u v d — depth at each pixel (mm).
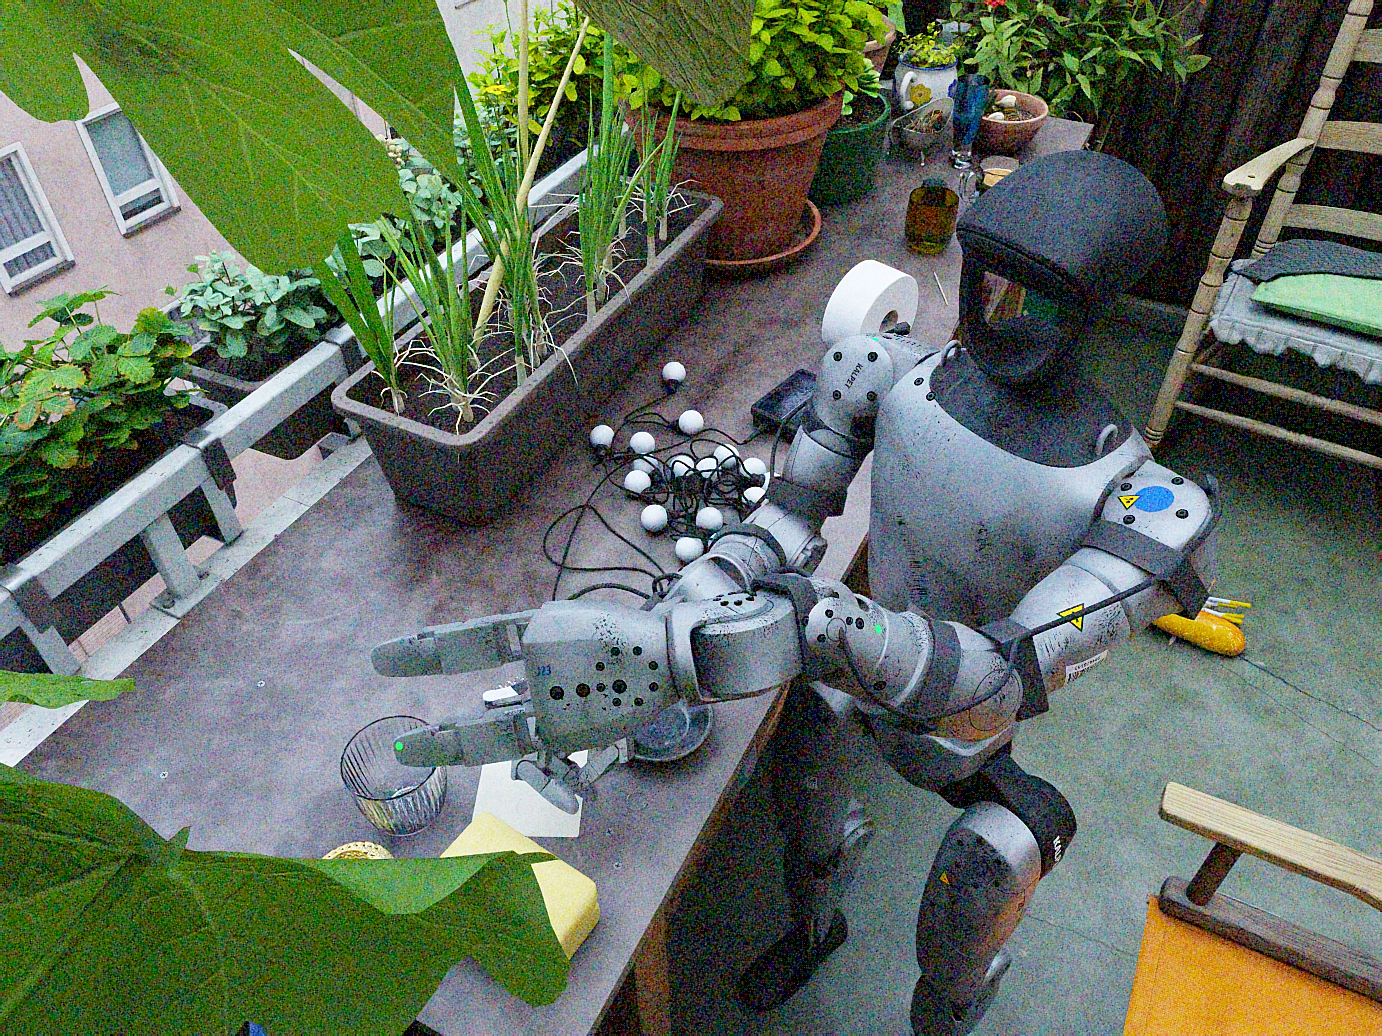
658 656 586
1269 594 2169
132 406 1141
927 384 828
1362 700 1969
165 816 938
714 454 1269
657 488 1258
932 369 837
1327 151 2462
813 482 927
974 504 792
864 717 1137
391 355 1134
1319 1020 1130
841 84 1526
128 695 1038
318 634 1094
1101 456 752
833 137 1693
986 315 1532
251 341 1390
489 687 1040
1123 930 1648
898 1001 1571
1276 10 2336
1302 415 2612
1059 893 1694
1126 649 2066
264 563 1171
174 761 980
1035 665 670
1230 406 2642
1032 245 645
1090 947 1628
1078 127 2022
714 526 1178
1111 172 659
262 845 915
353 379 1165
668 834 919
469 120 1140
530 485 1264
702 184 1511
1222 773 1856
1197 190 2647
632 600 1124
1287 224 2401
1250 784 1839
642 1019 1071
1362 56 2184
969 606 847
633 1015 1068
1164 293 2851
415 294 1404
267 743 994
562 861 850
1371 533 2299
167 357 1164
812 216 1698
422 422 1168
